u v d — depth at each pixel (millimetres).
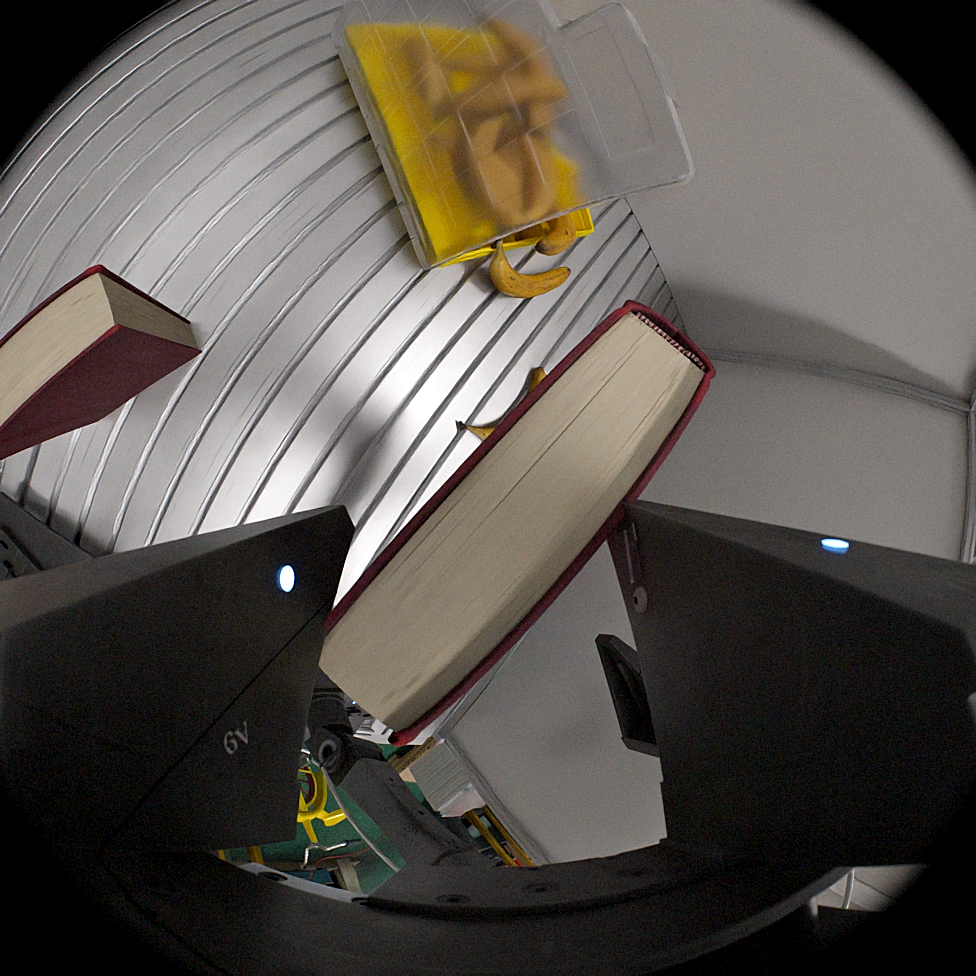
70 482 198
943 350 225
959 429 242
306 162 243
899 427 347
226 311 263
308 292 306
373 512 430
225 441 304
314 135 237
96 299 78
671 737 51
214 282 245
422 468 451
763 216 349
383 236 326
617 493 88
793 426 517
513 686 648
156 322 147
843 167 177
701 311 638
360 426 388
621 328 96
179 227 199
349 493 404
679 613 55
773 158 249
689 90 232
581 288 507
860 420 414
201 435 295
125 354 121
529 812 468
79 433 202
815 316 425
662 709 56
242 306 272
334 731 370
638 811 371
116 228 155
